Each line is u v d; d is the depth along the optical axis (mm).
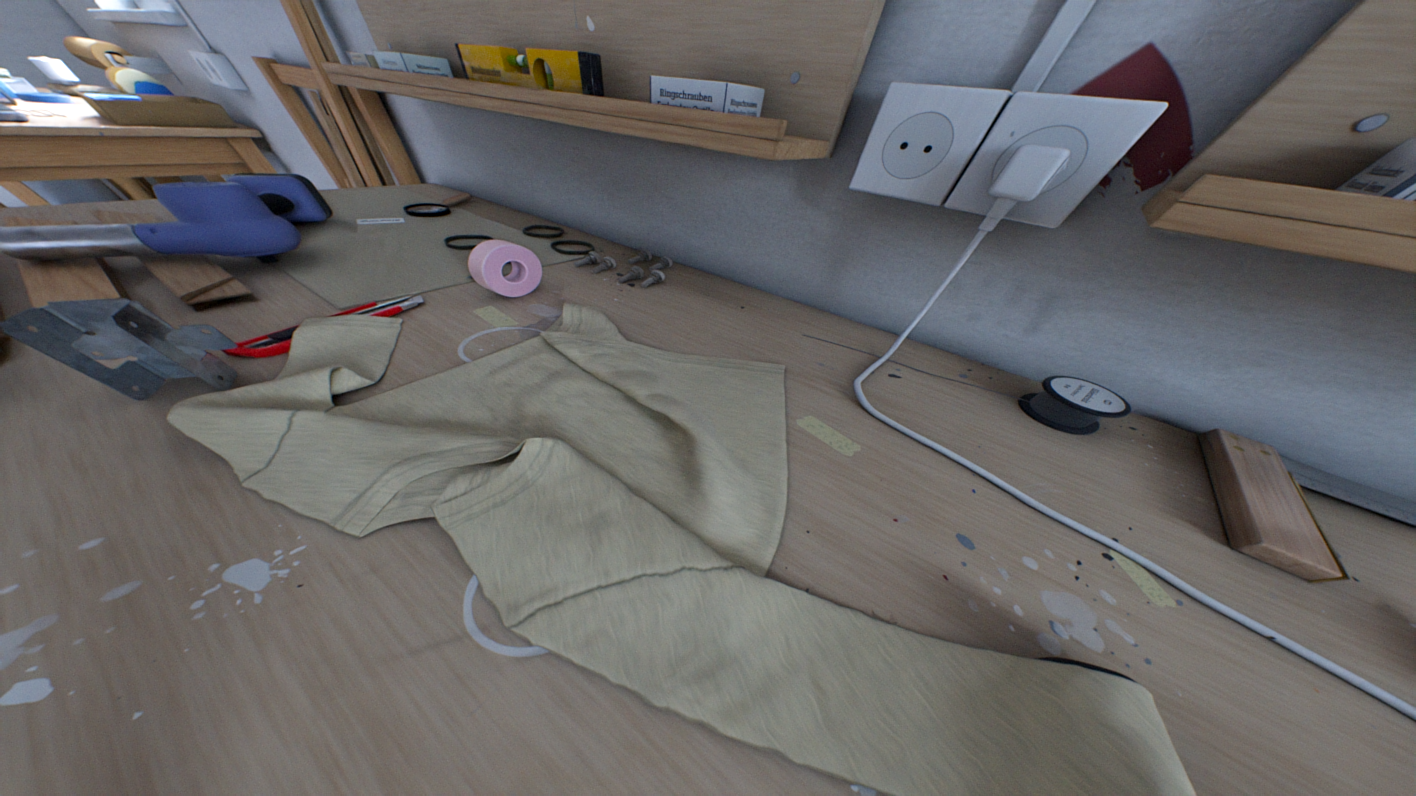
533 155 589
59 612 157
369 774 129
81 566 171
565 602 172
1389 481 288
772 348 380
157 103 1090
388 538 193
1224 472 276
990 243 333
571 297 430
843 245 407
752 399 306
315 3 651
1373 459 286
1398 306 236
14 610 156
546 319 385
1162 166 252
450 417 260
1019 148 245
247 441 220
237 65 1010
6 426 226
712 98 300
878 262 398
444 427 252
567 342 324
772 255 464
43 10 1665
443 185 806
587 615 169
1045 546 225
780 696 153
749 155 295
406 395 274
